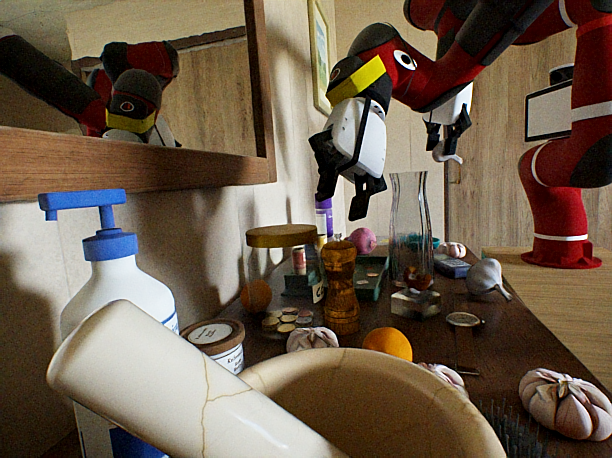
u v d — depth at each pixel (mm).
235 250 618
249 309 502
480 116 1960
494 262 508
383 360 177
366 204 456
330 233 885
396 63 531
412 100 593
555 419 242
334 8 1803
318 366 185
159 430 100
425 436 156
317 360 186
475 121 1971
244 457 108
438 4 675
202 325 361
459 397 143
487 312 461
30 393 269
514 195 1974
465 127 702
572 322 658
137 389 97
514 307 471
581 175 839
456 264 631
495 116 1940
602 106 780
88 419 211
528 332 398
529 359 343
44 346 281
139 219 389
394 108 1798
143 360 99
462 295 521
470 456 116
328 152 446
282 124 901
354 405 184
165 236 432
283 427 121
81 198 205
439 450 146
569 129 975
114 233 226
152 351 102
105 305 105
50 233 288
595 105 787
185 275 470
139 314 107
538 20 861
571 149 849
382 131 506
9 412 254
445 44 675
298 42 1082
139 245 388
